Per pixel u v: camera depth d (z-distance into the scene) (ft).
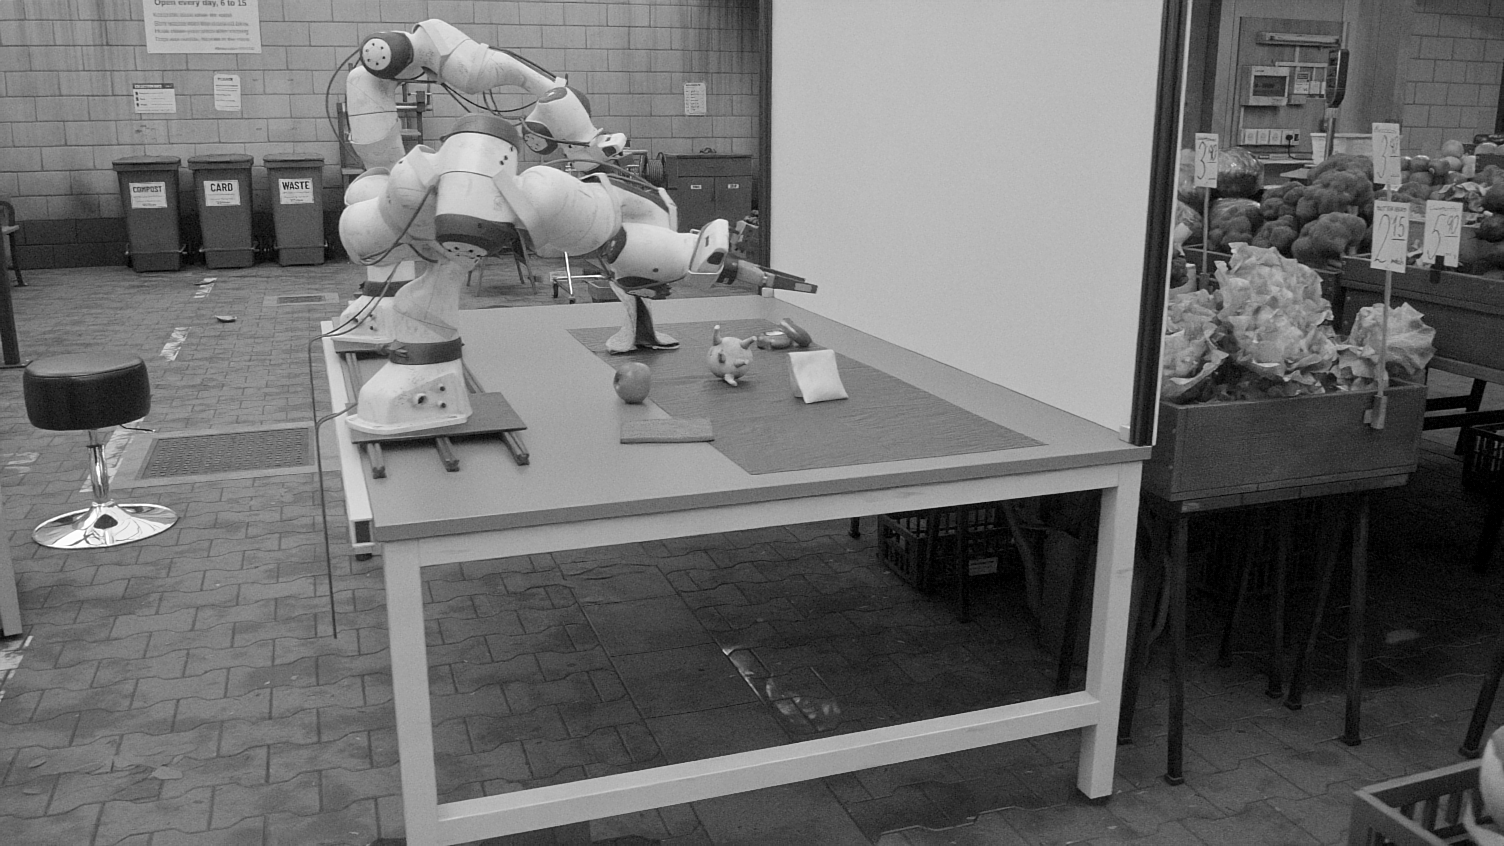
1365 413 7.658
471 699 9.012
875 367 9.157
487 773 8.012
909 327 9.784
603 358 9.442
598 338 10.261
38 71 32.333
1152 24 6.724
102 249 33.889
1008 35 8.083
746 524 6.331
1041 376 8.072
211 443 15.868
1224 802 7.670
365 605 10.710
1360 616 8.206
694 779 6.594
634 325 9.474
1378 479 7.858
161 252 32.198
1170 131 6.610
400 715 5.949
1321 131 26.325
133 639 9.974
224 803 7.616
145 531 12.449
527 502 6.002
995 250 8.475
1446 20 26.805
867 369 9.073
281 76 34.332
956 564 11.174
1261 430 7.428
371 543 5.841
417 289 7.023
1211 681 9.316
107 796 7.668
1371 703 8.943
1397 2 25.664
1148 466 7.502
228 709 8.823
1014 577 11.412
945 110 8.951
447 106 35.989
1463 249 8.255
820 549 12.129
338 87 34.890
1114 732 7.526
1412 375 8.070
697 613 10.585
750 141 39.231
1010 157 8.194
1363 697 9.038
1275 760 8.163
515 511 5.869
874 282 10.312
